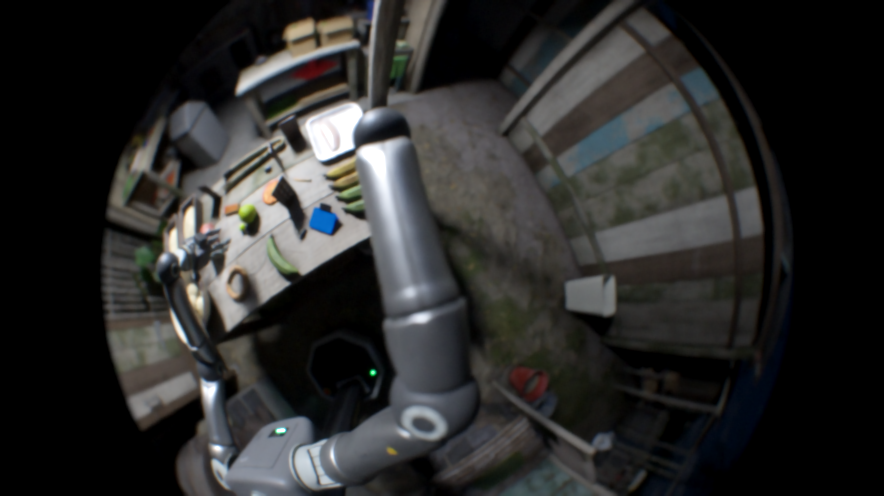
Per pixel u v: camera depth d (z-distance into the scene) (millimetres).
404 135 183
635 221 1166
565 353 1837
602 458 1866
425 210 171
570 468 824
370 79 460
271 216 471
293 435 258
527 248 1779
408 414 141
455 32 1538
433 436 137
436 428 136
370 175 160
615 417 2291
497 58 1721
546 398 1498
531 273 1765
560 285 1878
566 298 1868
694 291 766
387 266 157
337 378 970
